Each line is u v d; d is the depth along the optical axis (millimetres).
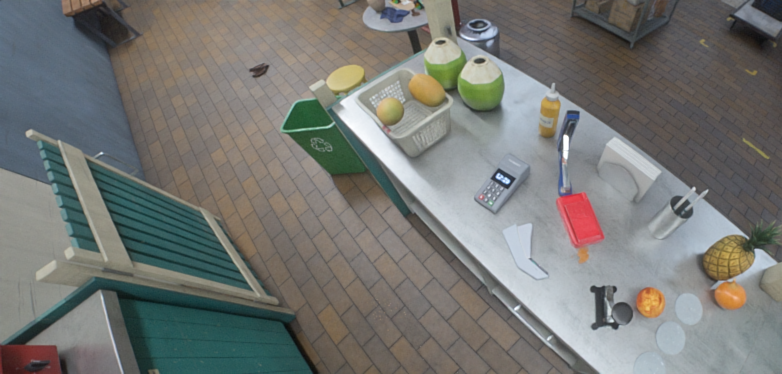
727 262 611
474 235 725
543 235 733
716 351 632
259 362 1003
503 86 833
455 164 809
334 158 1687
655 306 605
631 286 691
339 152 1635
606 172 777
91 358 548
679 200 668
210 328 900
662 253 730
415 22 1476
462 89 811
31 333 555
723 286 647
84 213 712
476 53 1038
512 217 749
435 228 1621
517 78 978
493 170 805
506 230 712
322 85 839
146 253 809
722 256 622
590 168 824
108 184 905
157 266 806
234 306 1069
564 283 688
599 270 704
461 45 1060
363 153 1161
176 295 829
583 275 697
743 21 2820
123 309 658
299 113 1526
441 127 861
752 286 703
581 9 2772
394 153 820
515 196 774
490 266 696
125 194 939
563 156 799
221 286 1031
